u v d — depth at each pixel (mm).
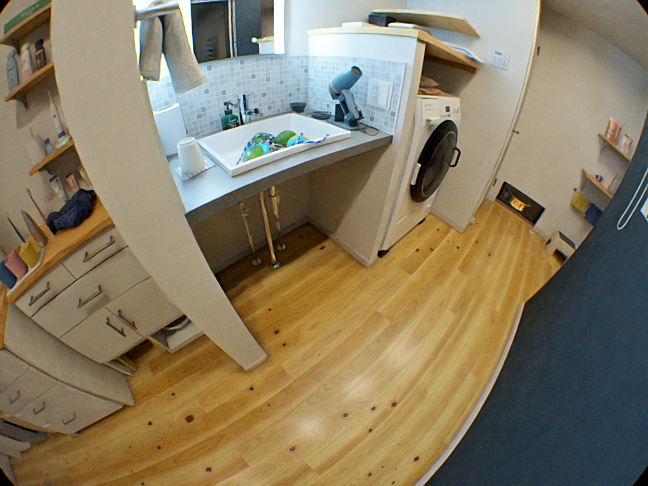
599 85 545
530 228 1830
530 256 1540
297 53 869
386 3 891
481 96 1059
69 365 416
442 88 1236
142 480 402
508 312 1174
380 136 815
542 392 423
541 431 283
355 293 1306
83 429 450
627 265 271
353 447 718
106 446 454
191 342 1027
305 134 913
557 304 705
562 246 1405
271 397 883
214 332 613
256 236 1452
